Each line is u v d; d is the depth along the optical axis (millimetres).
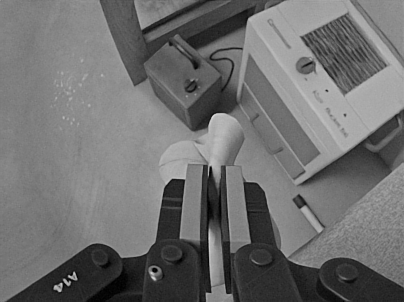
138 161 964
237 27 1240
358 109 699
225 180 98
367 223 222
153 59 874
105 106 985
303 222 1055
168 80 867
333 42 814
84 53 1014
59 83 937
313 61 709
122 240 848
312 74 698
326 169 1143
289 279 67
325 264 73
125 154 956
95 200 861
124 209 890
